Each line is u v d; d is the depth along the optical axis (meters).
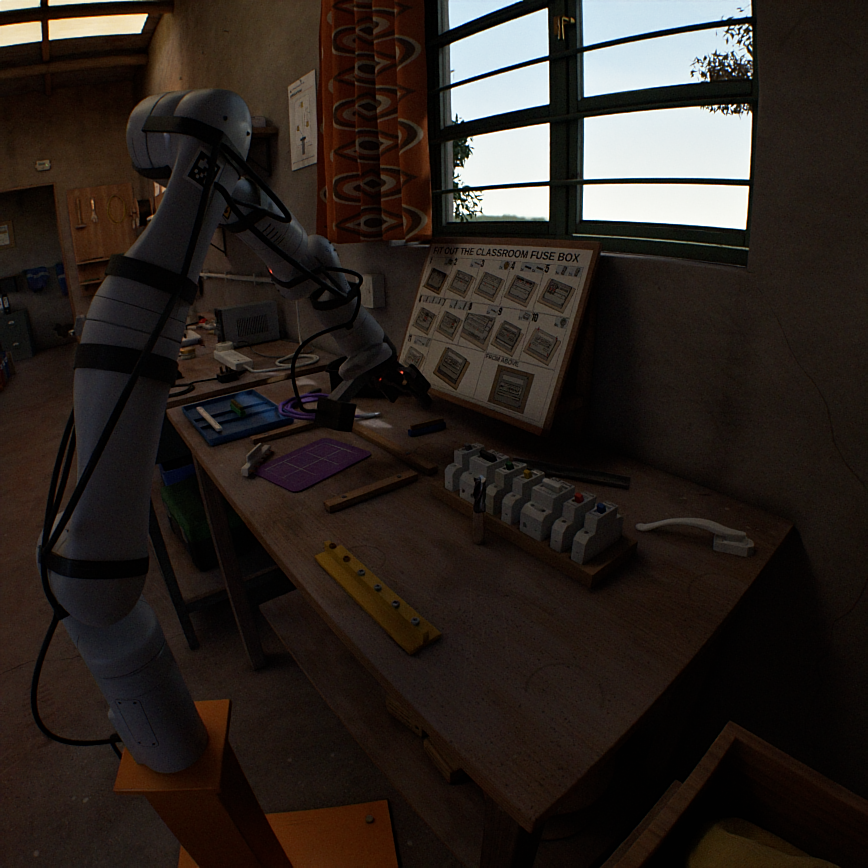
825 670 0.646
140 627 0.460
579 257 0.787
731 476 0.724
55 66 2.673
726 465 0.727
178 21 2.313
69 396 4.395
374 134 1.040
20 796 0.963
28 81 2.947
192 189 0.382
